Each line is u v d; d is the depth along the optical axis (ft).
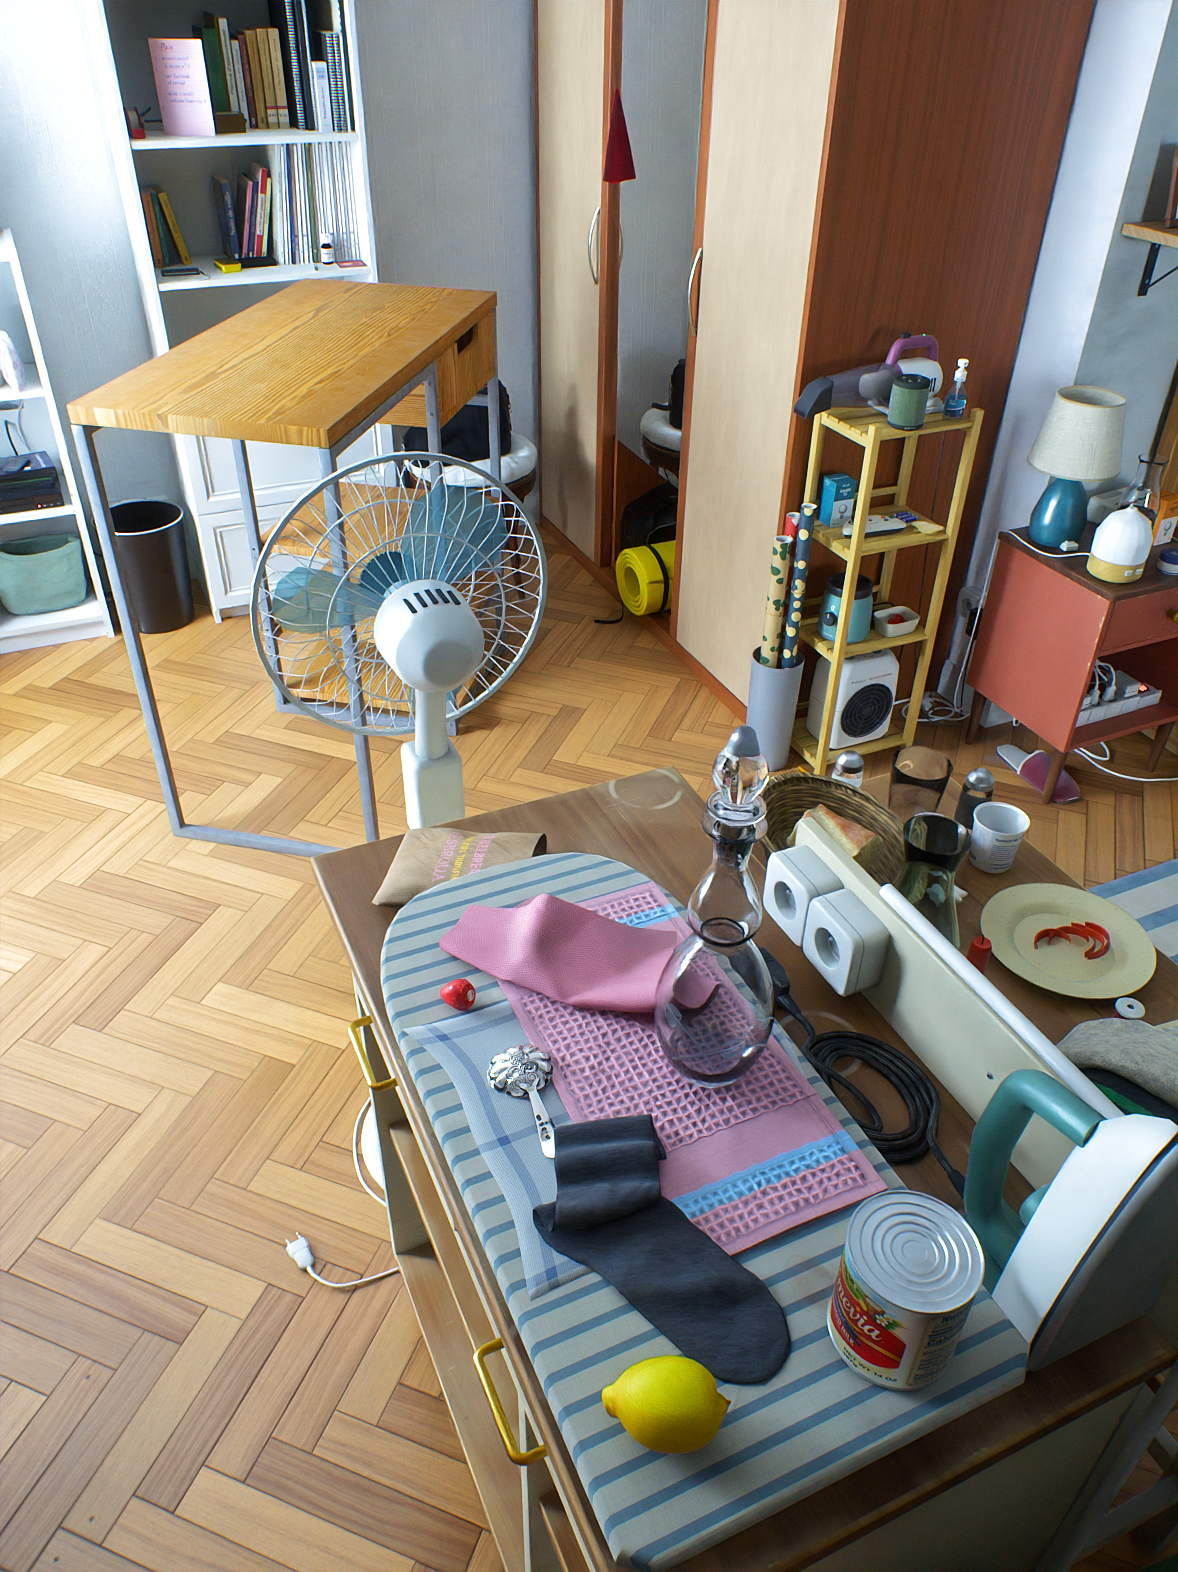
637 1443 2.248
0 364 9.629
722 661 10.145
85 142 9.798
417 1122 3.222
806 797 4.809
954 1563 3.080
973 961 3.535
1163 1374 3.029
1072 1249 2.420
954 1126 3.222
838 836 4.356
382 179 10.913
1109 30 7.472
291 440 6.592
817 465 8.417
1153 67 7.254
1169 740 9.616
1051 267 8.330
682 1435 2.141
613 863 3.679
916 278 8.063
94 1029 7.121
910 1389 2.332
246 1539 4.854
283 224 10.081
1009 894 4.492
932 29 7.137
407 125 10.753
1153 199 7.794
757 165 7.996
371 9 10.138
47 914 7.956
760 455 8.818
